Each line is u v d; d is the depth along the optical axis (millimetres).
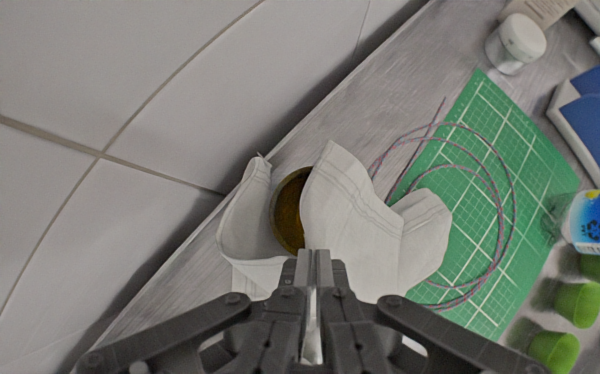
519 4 232
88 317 193
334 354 55
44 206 79
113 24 57
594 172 232
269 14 108
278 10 111
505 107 258
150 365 57
